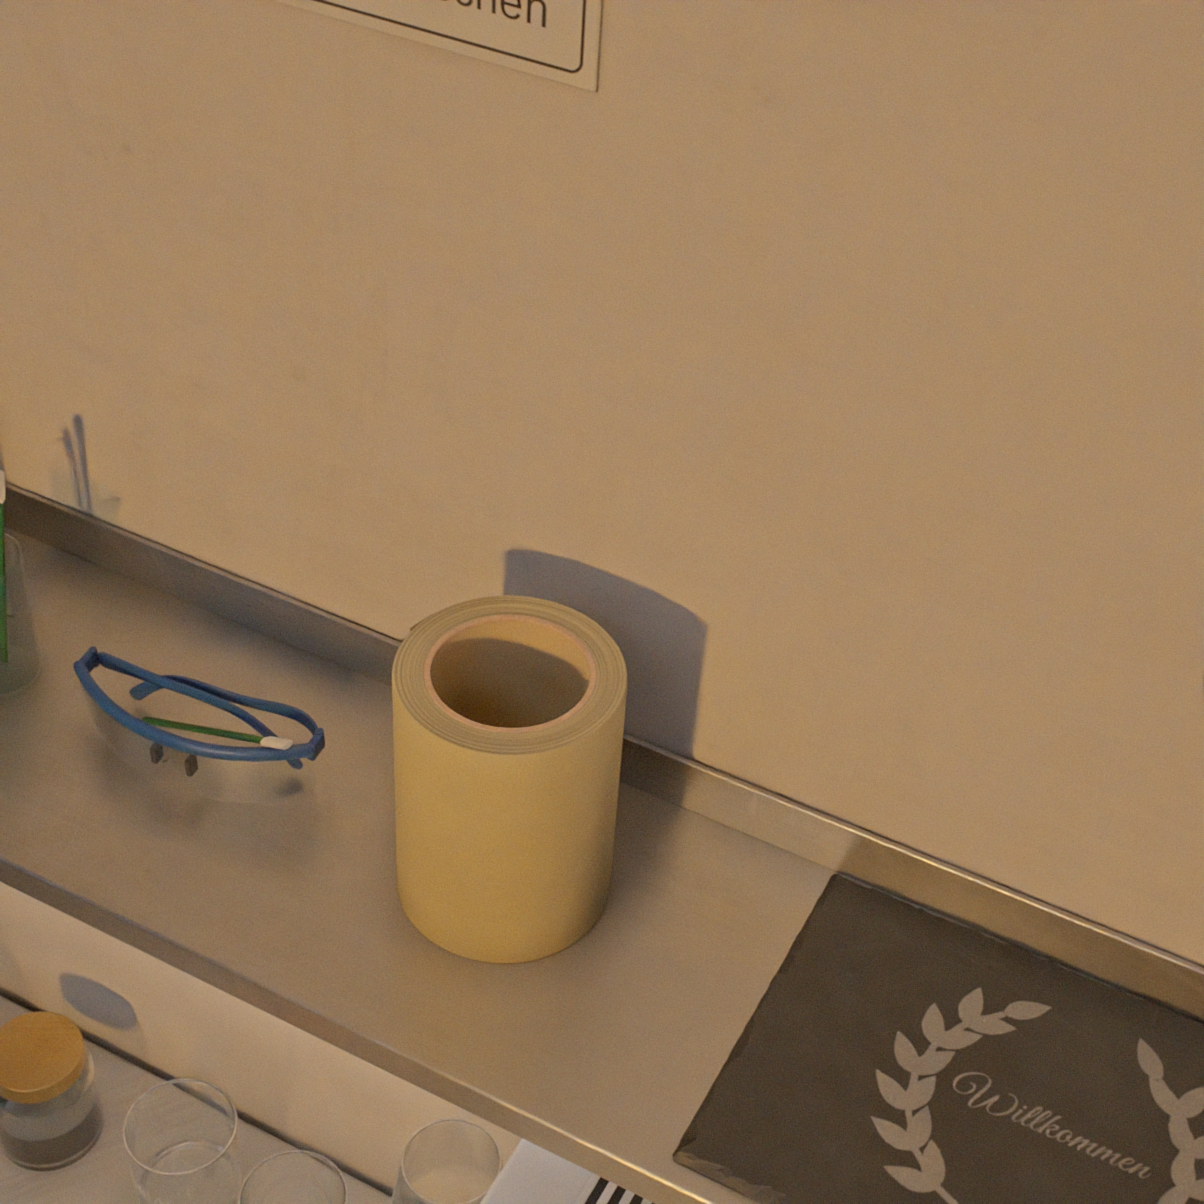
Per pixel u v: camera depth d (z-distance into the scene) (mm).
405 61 848
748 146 791
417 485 1002
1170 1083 913
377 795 1035
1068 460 805
